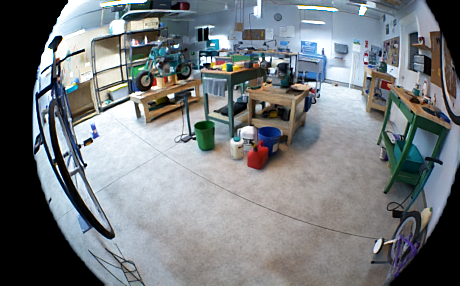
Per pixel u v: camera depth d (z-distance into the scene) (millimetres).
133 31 3223
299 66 3308
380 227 865
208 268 753
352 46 4629
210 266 768
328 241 894
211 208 1218
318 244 888
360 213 1057
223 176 1566
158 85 2869
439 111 736
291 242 936
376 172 1476
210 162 1751
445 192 397
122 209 1047
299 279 665
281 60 1884
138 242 817
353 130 2388
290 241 944
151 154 1812
